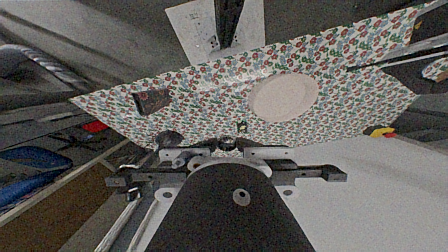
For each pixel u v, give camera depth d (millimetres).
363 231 283
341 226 300
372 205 325
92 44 791
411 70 143
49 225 607
